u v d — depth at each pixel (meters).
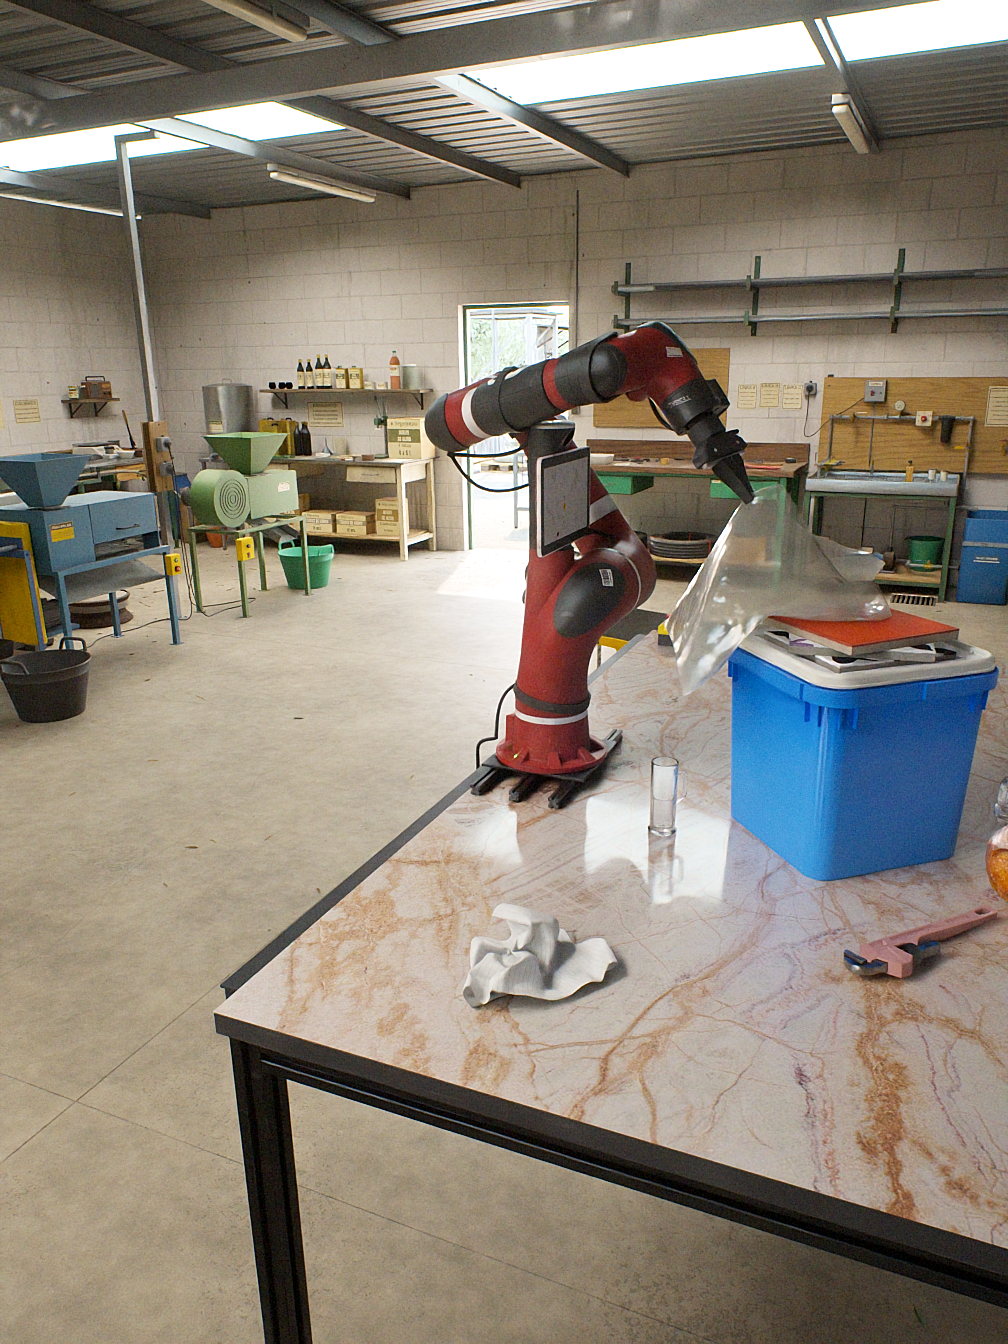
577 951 1.279
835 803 1.422
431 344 8.627
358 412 9.108
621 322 7.683
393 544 9.357
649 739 2.022
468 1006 1.191
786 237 7.258
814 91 5.633
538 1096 1.044
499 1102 1.045
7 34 4.405
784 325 7.432
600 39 3.946
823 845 1.447
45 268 8.572
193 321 9.558
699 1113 1.018
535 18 4.022
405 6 4.169
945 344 7.041
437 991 1.220
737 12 3.728
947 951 1.289
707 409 1.538
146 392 6.306
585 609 1.706
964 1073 1.070
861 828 1.451
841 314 7.192
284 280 9.033
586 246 7.857
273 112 5.848
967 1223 0.885
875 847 1.472
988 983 1.223
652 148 7.034
